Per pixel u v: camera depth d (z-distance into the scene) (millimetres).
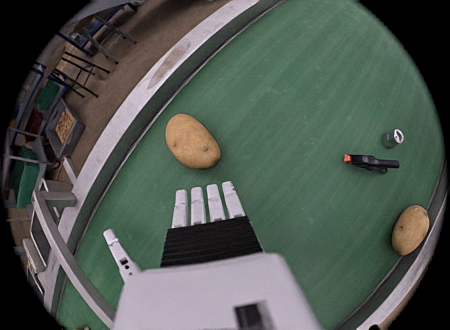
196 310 52
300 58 343
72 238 394
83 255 422
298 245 321
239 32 383
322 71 332
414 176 272
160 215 377
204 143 311
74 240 406
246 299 55
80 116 1560
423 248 212
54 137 1501
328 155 322
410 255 239
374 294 275
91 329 415
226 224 174
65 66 1829
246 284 61
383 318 214
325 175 320
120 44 1552
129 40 1526
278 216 333
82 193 370
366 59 309
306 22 344
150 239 379
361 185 304
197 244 152
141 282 66
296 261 319
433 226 209
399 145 286
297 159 333
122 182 403
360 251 293
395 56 286
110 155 362
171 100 393
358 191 304
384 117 297
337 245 305
